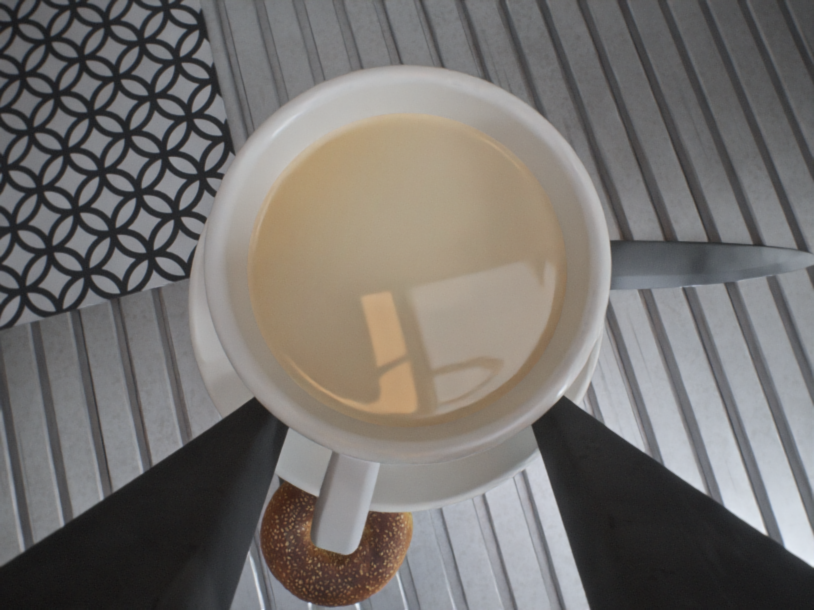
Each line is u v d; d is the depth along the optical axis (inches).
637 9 14.43
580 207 4.04
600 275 3.90
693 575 2.40
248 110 14.66
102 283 13.39
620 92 14.14
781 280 13.23
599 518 2.88
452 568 12.78
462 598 12.67
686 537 2.64
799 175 13.64
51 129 14.06
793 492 12.45
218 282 3.78
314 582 11.23
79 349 13.43
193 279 5.64
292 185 4.43
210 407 12.99
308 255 4.35
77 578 2.37
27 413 13.04
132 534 2.65
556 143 4.03
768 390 13.08
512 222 4.46
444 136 4.55
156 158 13.88
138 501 2.90
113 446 12.88
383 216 4.42
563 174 4.10
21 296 13.38
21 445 12.92
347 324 4.28
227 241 3.90
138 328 13.31
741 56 14.17
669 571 2.43
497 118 4.25
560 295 4.37
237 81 14.80
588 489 3.09
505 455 5.61
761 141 13.97
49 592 2.29
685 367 12.94
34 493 12.74
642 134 13.87
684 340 13.04
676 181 13.66
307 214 4.40
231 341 3.71
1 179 13.87
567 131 13.92
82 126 14.06
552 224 4.46
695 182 13.77
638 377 12.93
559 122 13.96
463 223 4.44
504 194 4.49
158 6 14.56
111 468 12.80
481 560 12.35
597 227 3.95
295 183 4.43
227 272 3.88
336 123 4.41
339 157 4.48
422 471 5.65
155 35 14.43
